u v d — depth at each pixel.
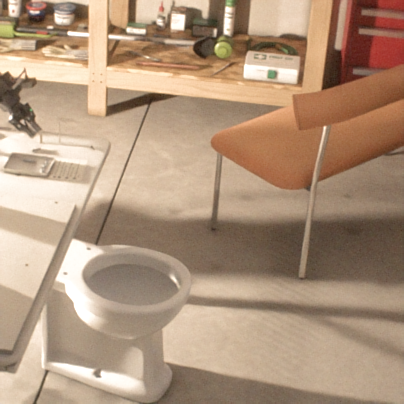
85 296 3.168
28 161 3.432
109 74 4.985
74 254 3.352
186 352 3.623
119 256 3.388
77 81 5.025
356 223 4.412
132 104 5.240
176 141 4.935
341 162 3.936
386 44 4.873
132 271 3.449
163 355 3.430
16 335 2.651
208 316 3.804
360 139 4.059
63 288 3.247
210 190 4.569
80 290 3.190
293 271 4.082
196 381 3.497
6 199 3.204
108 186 4.544
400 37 4.811
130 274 3.452
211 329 3.741
